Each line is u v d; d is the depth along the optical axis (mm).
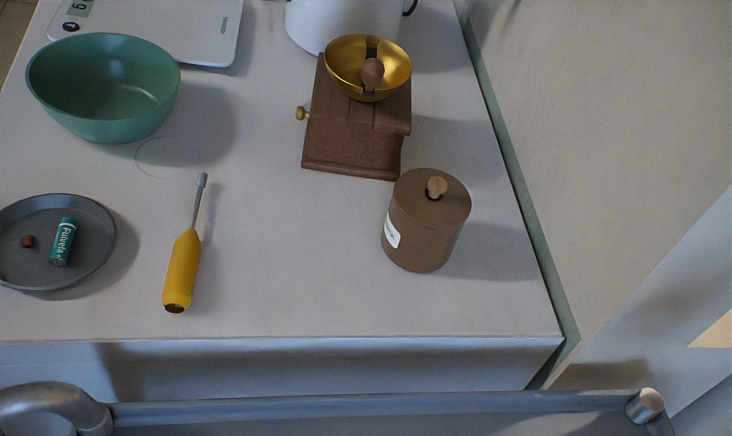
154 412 522
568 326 628
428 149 773
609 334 583
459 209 600
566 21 655
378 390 675
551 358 661
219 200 657
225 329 561
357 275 627
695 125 461
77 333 535
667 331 589
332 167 708
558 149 660
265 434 537
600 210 577
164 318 558
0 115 679
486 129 820
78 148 669
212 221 638
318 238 649
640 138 523
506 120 798
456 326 609
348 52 697
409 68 676
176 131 712
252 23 877
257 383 629
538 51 716
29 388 443
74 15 782
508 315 629
